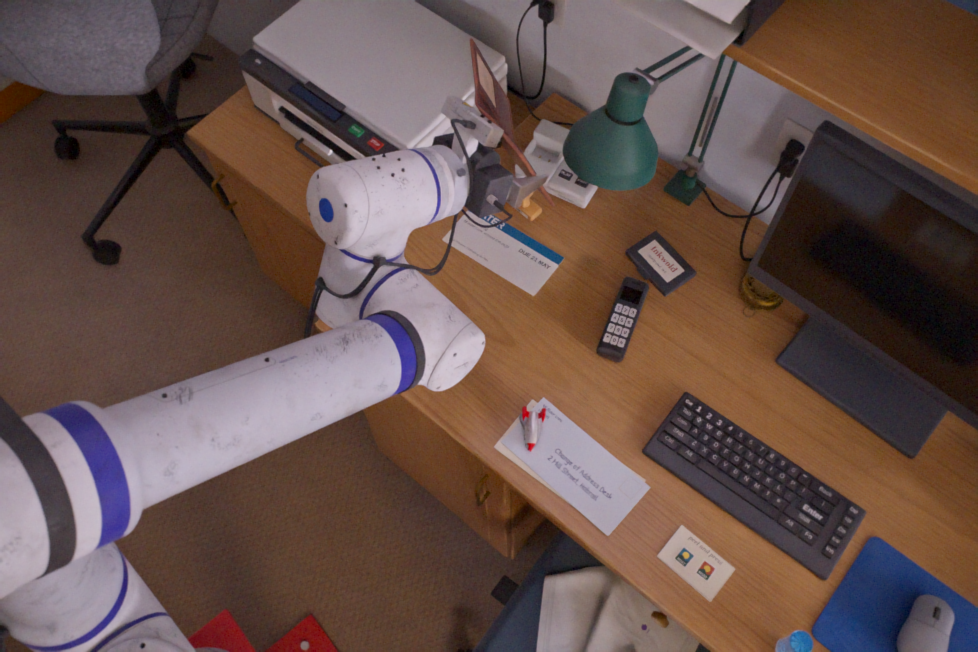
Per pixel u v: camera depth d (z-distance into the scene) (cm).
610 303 154.2
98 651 115.1
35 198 259.2
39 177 262.8
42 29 173.1
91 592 109.7
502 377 148.1
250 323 238.2
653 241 158.0
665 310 153.3
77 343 236.6
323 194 104.4
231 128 184.7
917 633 124.1
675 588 131.5
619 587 161.0
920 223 114.7
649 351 149.7
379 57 170.7
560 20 162.6
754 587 131.3
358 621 201.7
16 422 71.3
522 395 146.5
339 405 95.0
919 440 139.6
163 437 78.5
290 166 179.7
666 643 157.1
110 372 232.4
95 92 196.6
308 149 181.7
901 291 124.5
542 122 165.6
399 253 113.0
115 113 273.6
